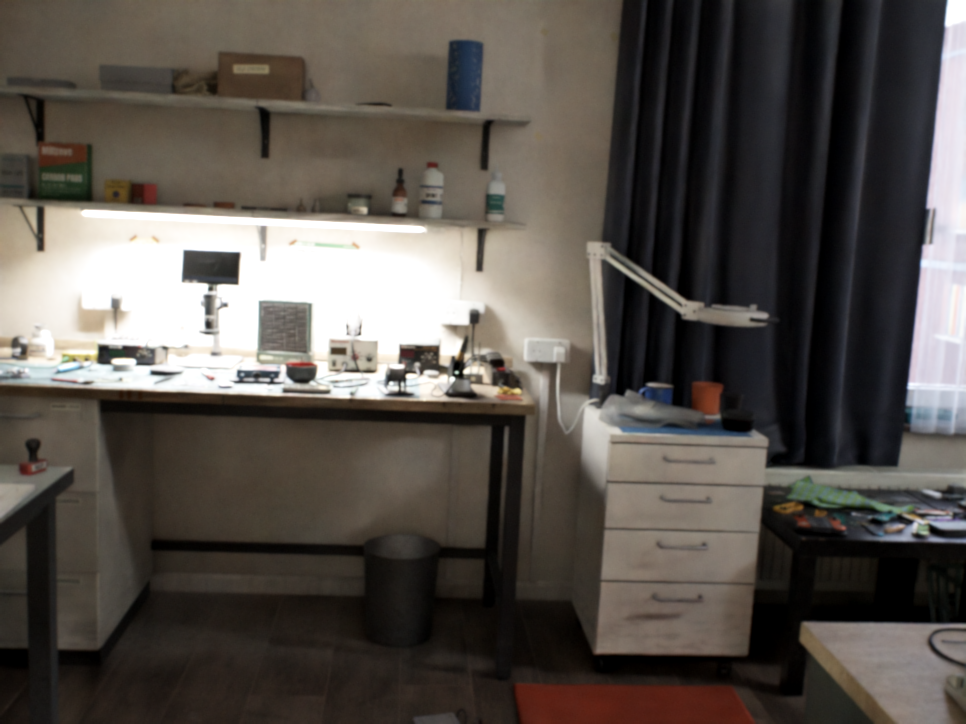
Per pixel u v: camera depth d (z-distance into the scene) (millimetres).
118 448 2833
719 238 3268
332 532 3371
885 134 3243
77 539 2666
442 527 3397
